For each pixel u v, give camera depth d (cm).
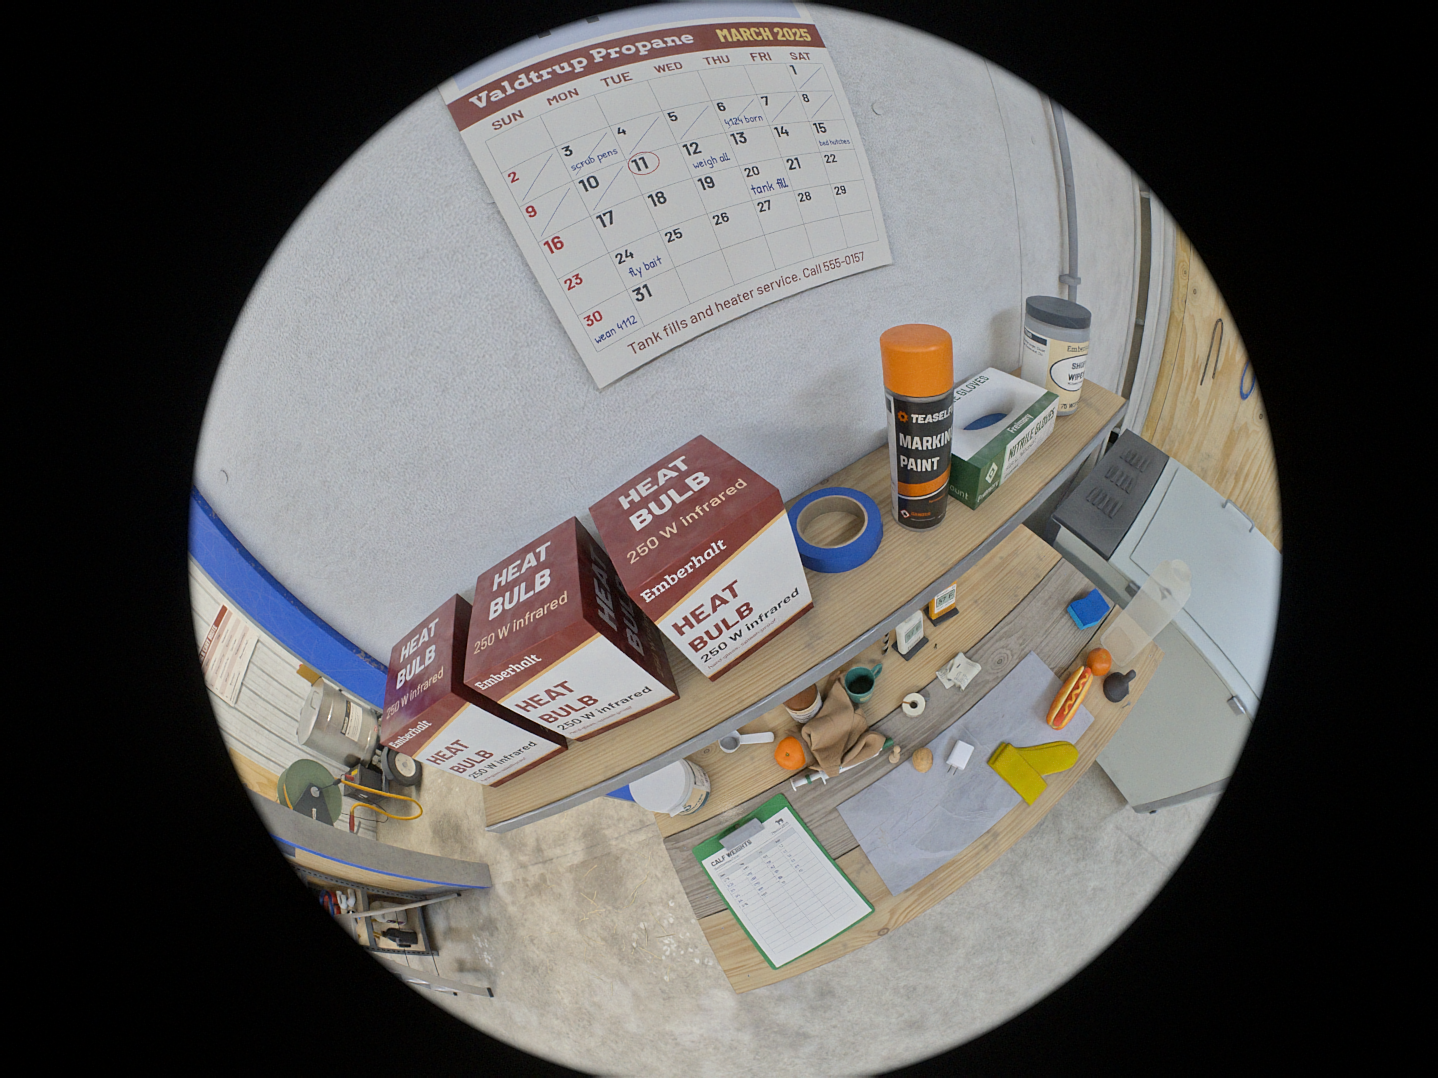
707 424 39.4
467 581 37.0
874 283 36.1
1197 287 59.2
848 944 41.4
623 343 29.7
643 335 30.1
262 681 123.6
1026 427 36.6
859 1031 56.0
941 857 47.3
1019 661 65.4
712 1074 48.2
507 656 24.9
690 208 24.4
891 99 20.2
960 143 25.2
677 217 24.6
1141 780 64.1
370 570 29.9
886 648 76.3
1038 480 38.8
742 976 41.0
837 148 23.7
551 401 30.9
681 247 26.5
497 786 34.4
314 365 16.8
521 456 32.5
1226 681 32.6
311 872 58.8
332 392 19.2
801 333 37.1
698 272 28.5
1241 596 37.9
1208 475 104.4
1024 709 58.6
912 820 54.1
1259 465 62.9
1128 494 74.0
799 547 41.5
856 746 63.8
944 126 23.2
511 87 10.8
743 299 31.8
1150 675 47.7
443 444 28.0
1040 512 105.0
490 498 33.3
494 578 32.2
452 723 26.1
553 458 34.2
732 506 27.6
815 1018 65.6
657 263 26.6
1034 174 29.5
